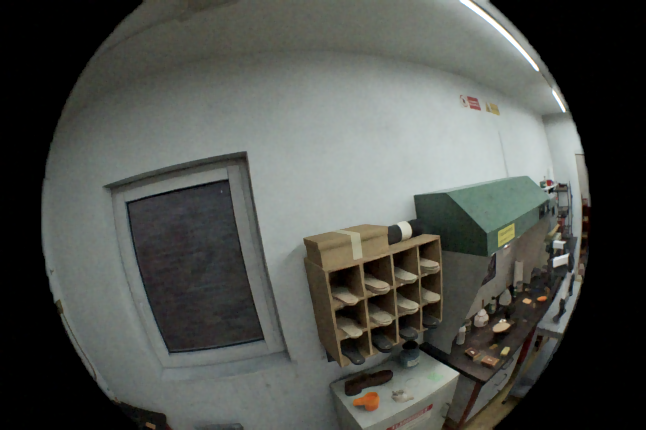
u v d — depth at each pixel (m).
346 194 1.286
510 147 1.825
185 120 1.039
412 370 1.197
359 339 1.117
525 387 0.826
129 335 0.936
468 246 1.057
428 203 1.299
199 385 1.052
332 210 1.265
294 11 0.819
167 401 0.970
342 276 1.189
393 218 1.373
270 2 0.718
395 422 0.883
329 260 0.990
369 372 1.292
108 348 0.865
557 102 1.427
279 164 1.183
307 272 1.205
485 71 1.422
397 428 0.893
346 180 1.285
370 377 1.151
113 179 0.925
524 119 2.030
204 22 0.725
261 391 1.159
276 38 1.031
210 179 1.184
